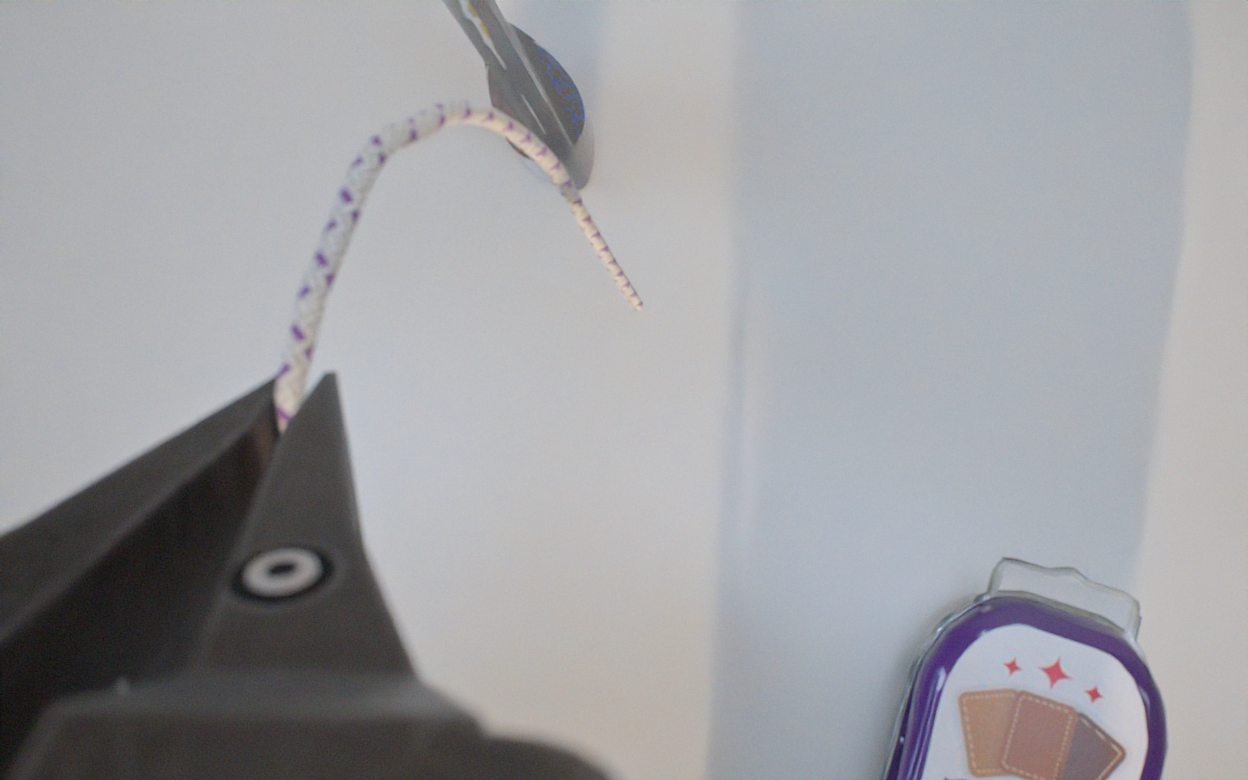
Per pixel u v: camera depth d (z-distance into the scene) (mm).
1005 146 296
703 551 290
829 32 313
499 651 296
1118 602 267
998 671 230
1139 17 296
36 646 80
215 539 105
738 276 304
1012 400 282
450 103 144
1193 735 258
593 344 308
